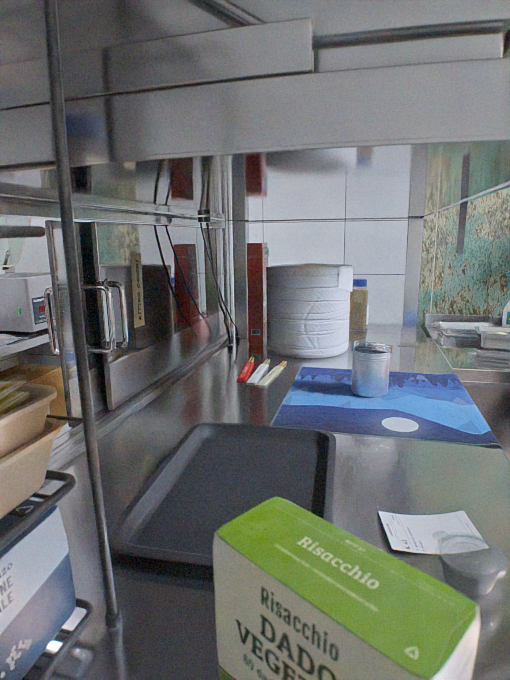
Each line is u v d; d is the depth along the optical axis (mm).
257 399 977
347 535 254
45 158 350
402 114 280
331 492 578
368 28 286
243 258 1511
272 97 297
